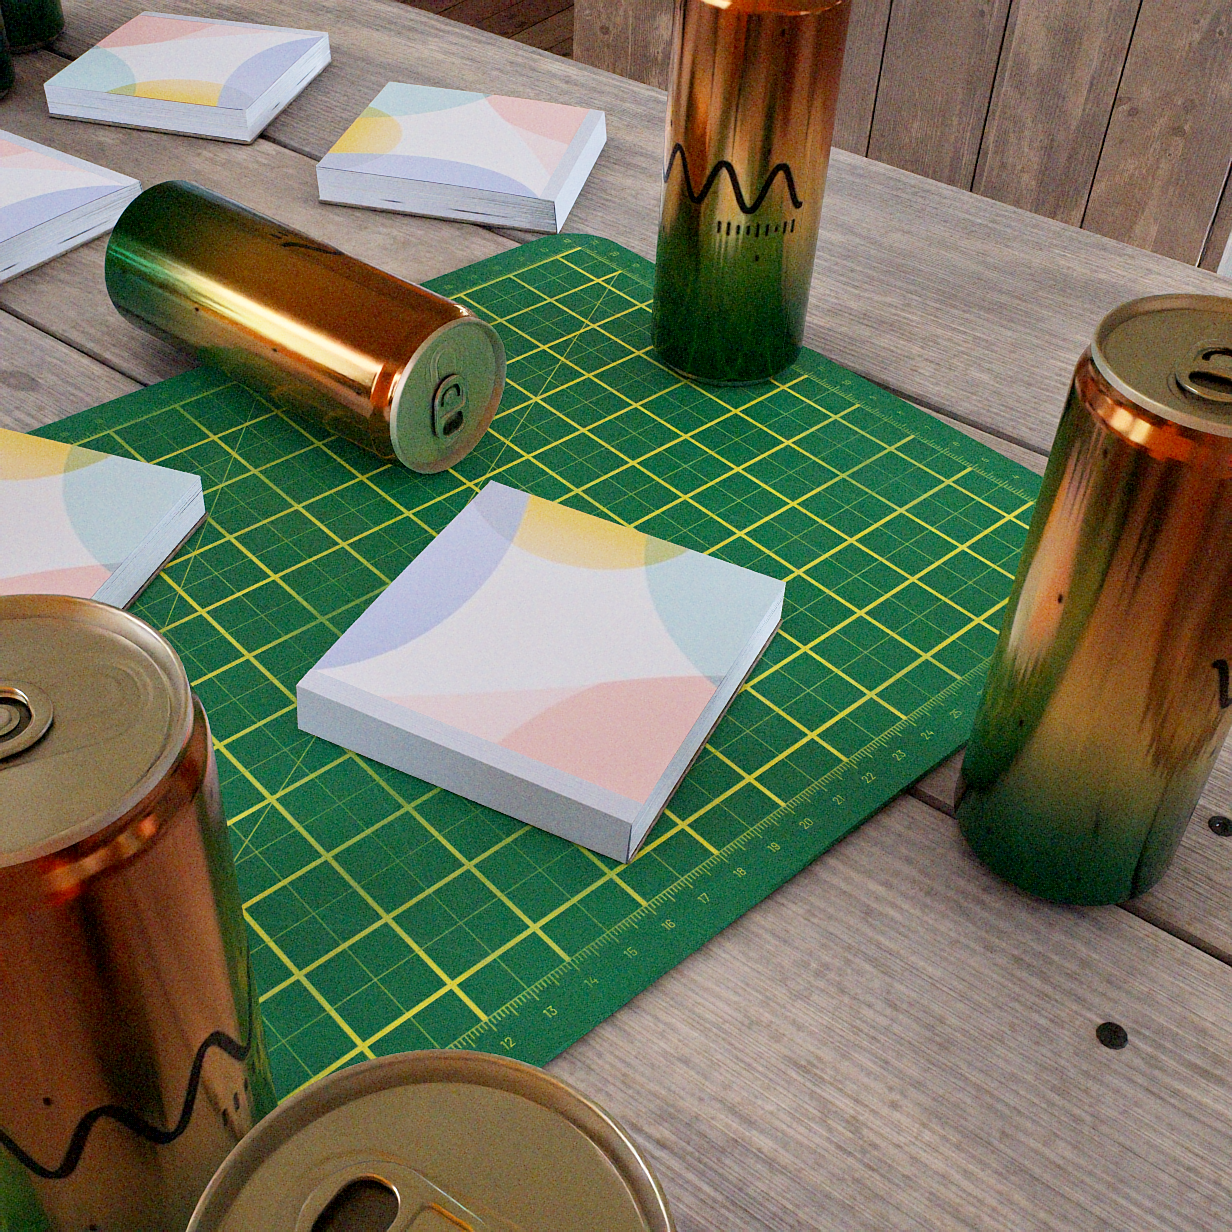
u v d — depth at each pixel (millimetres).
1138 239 2463
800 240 522
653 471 516
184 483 473
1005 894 388
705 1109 338
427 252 633
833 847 397
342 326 481
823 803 404
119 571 443
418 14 839
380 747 405
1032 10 2358
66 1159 238
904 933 377
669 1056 348
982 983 367
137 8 829
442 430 496
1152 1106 343
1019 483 519
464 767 394
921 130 2562
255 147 703
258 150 701
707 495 507
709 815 399
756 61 474
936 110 2529
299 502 495
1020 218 679
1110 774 348
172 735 218
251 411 533
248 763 407
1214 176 2346
